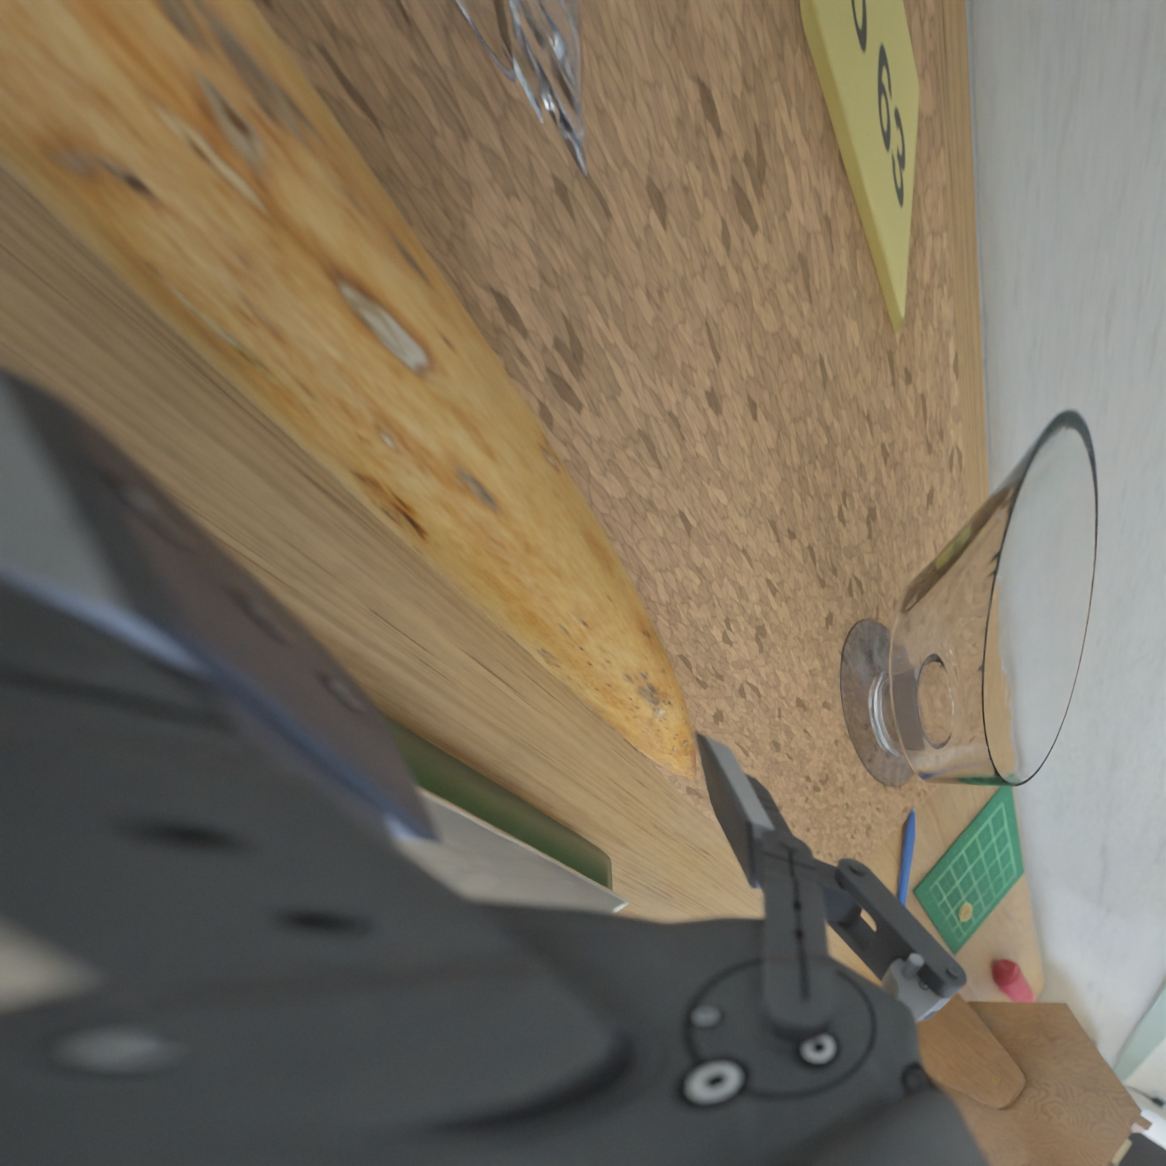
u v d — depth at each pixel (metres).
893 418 0.173
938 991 0.085
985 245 0.201
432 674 0.131
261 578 0.120
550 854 0.108
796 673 0.175
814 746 0.191
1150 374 0.186
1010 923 0.469
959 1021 0.342
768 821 0.079
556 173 0.125
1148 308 0.181
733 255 0.142
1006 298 0.203
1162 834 0.303
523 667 0.137
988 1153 0.285
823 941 0.059
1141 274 0.180
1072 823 0.353
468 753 0.138
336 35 0.113
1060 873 0.429
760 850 0.077
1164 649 0.224
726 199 0.140
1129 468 0.199
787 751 0.184
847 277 0.157
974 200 0.178
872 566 0.182
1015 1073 0.285
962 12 0.166
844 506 0.169
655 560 0.143
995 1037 0.339
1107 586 0.223
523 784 0.145
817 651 0.177
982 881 0.365
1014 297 0.201
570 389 0.130
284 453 0.118
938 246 0.171
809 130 0.147
